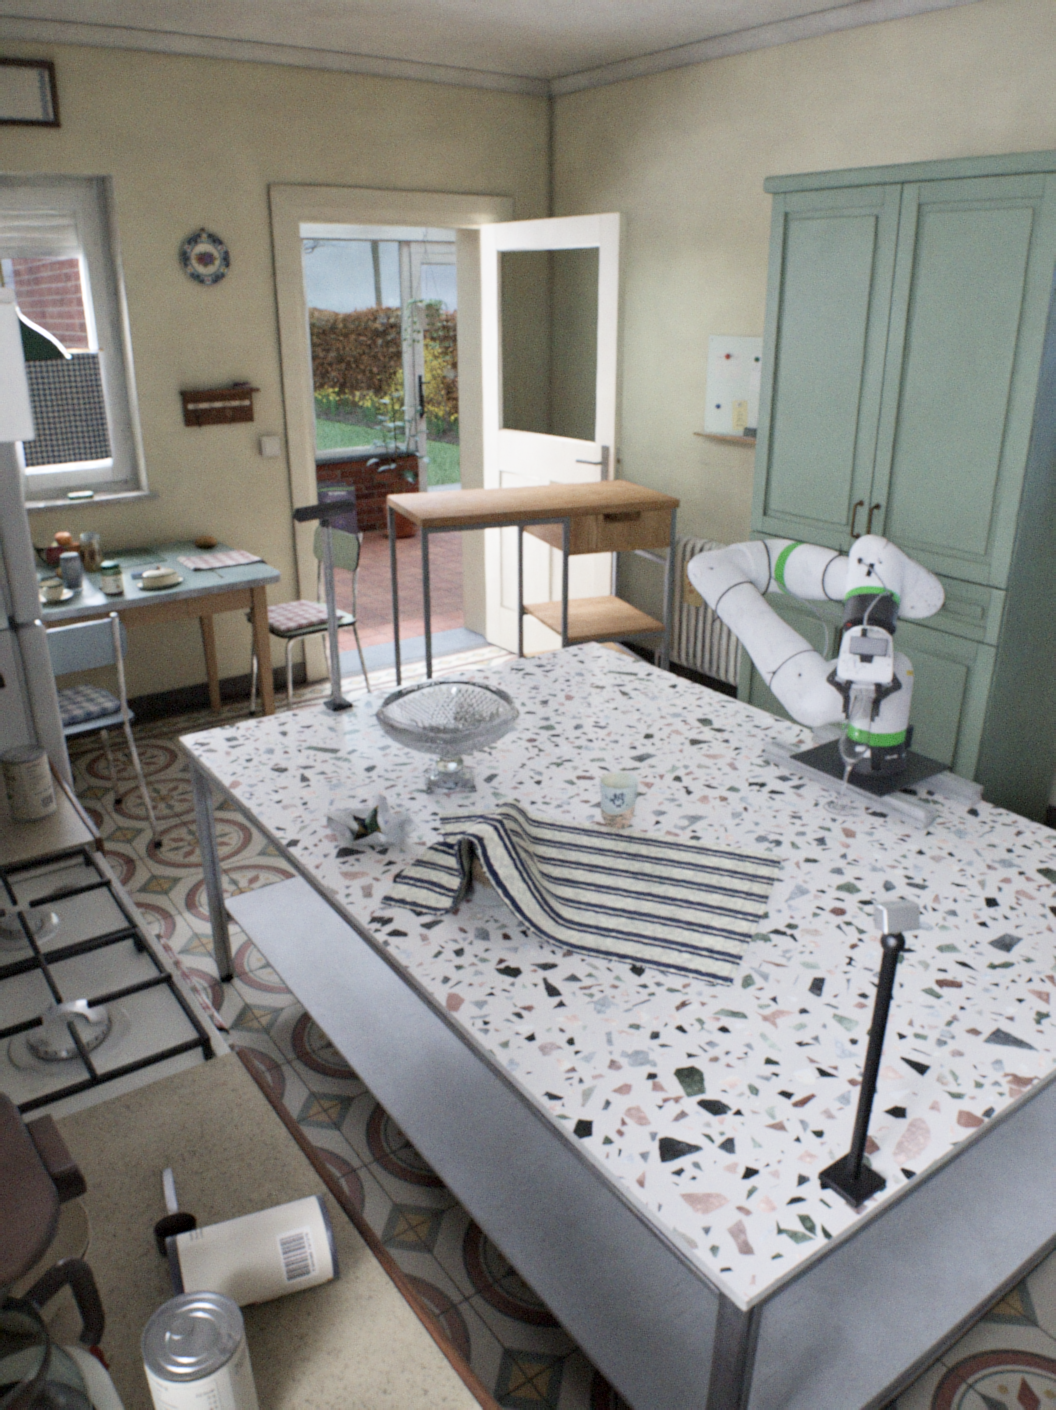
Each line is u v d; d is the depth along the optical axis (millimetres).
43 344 3288
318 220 4383
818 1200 1220
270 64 4026
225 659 4695
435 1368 818
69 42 3596
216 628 4625
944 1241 1716
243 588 3770
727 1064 1447
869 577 1967
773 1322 1580
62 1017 1250
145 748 4231
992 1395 1681
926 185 2842
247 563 3991
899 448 3123
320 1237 865
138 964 1377
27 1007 1288
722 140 4040
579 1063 1452
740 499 4395
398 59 4260
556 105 4777
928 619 3159
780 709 3750
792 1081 1413
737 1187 1241
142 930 1440
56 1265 720
